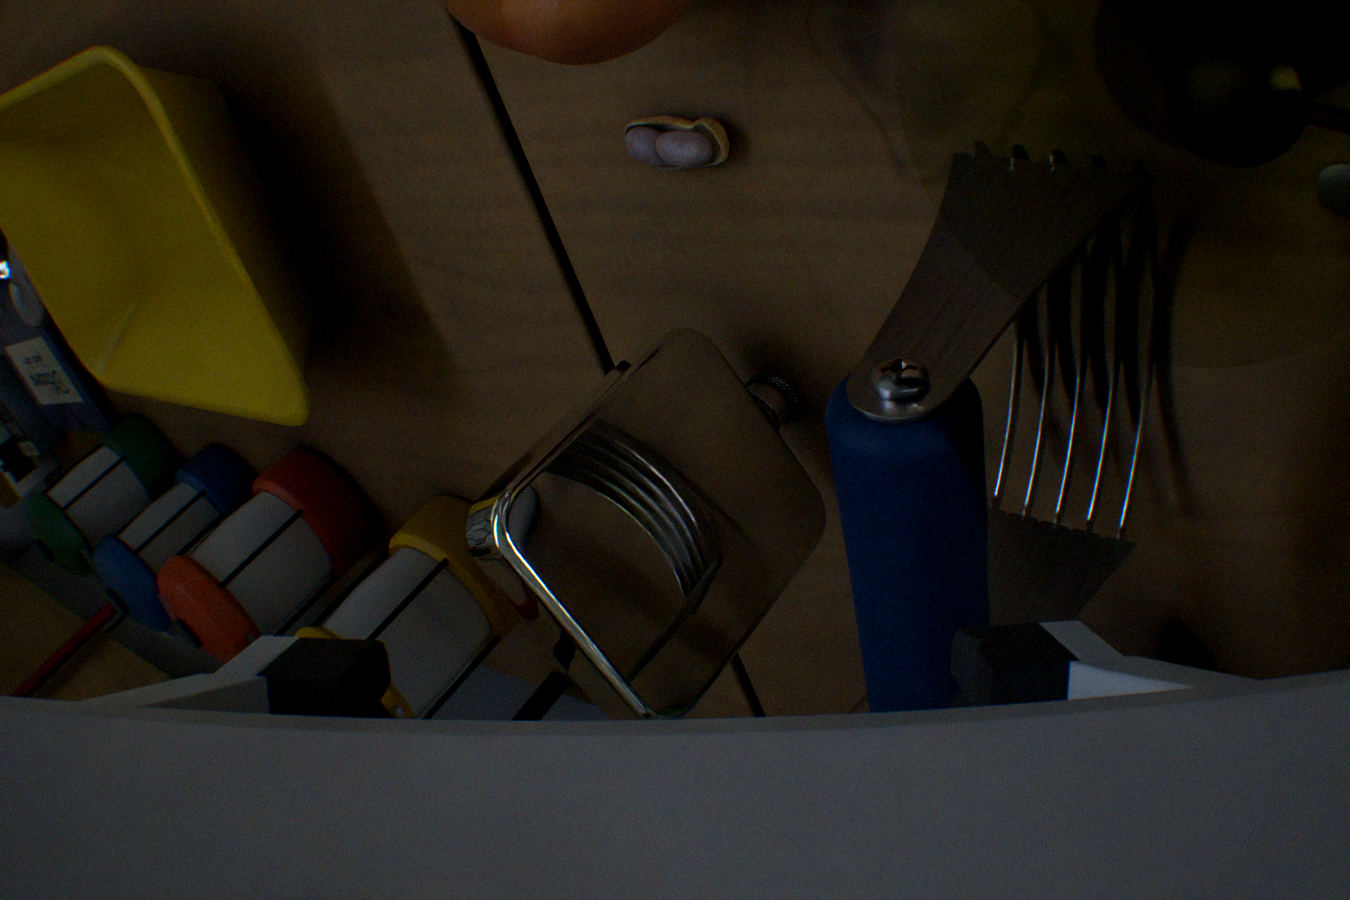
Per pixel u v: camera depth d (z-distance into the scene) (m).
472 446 0.533
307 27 0.401
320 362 0.572
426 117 0.397
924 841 0.051
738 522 0.346
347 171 0.447
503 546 0.295
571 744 0.065
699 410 0.346
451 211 0.424
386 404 0.557
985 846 0.050
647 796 0.058
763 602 0.346
